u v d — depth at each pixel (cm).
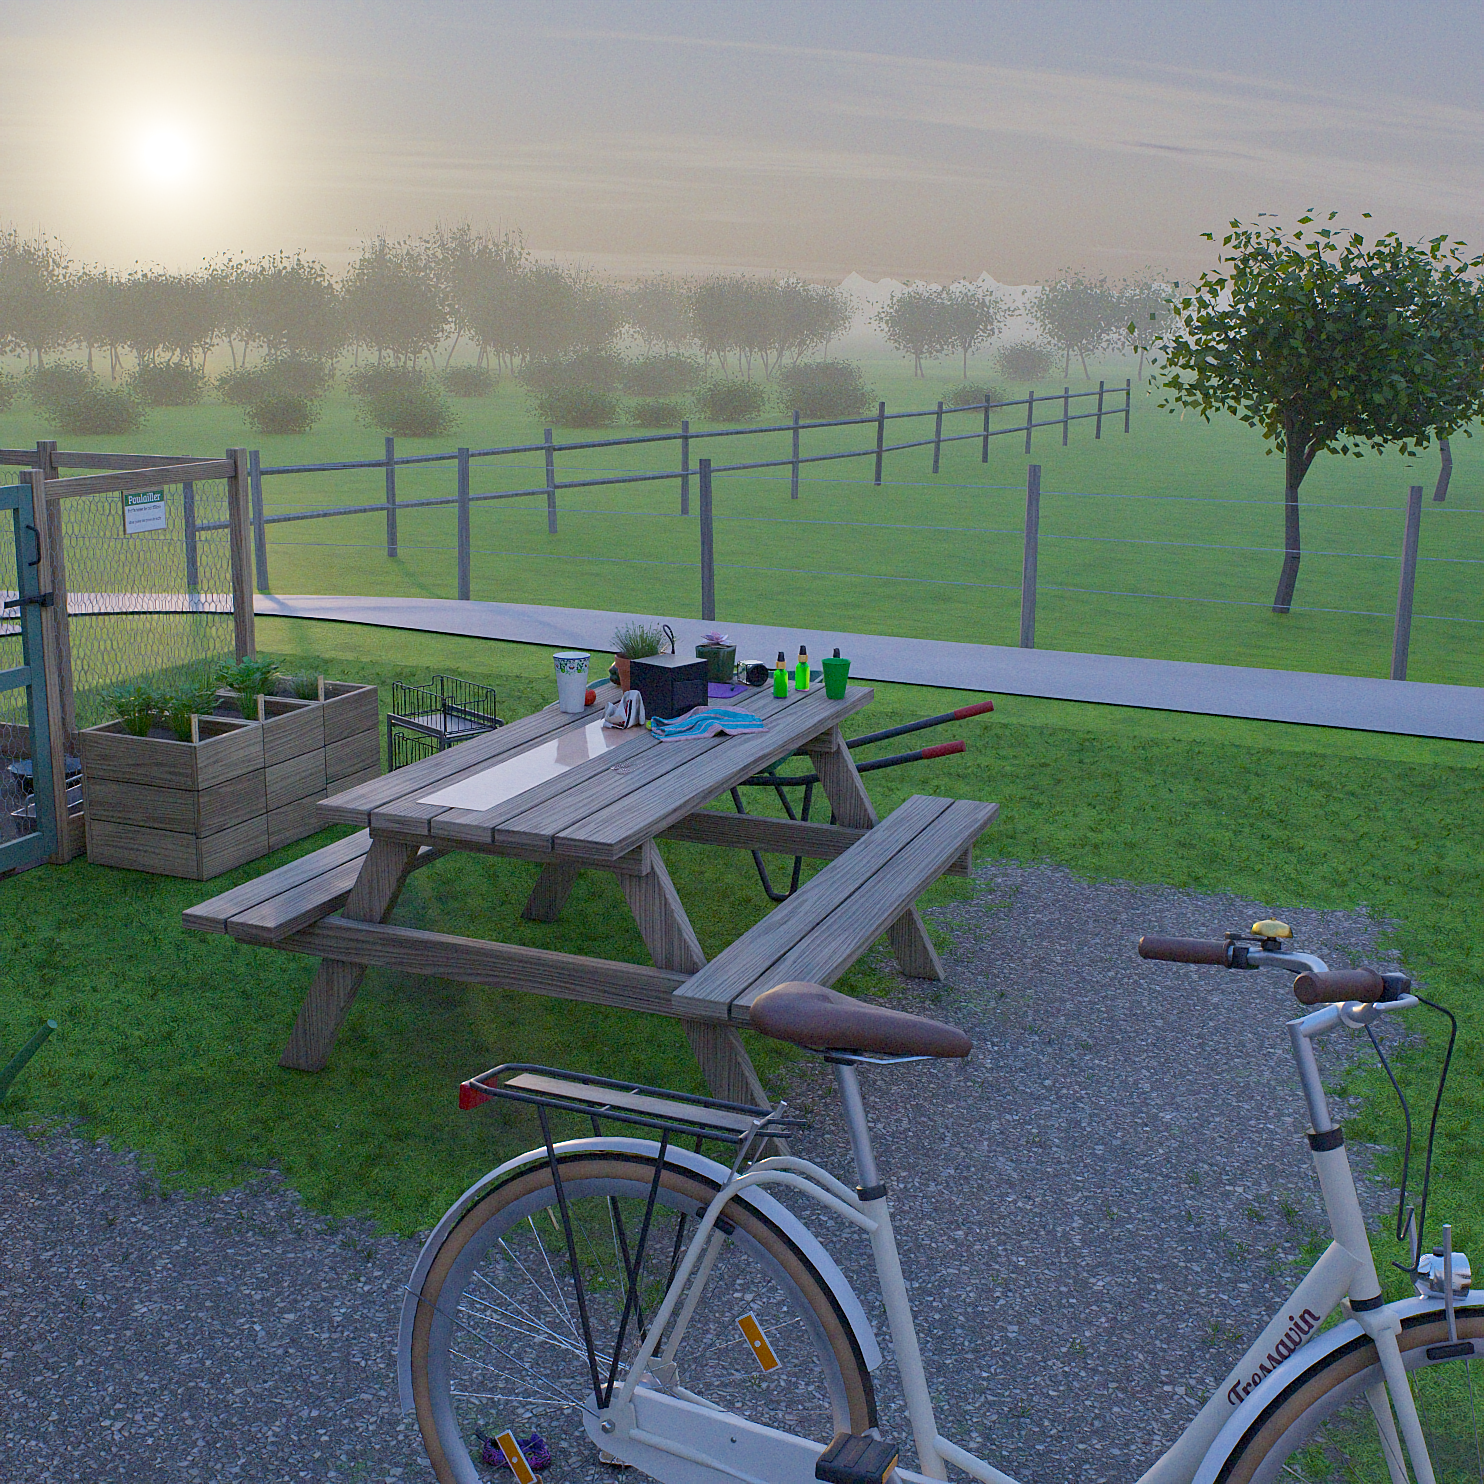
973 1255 351.2
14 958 502.9
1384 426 1496.2
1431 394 1286.7
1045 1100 421.7
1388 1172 386.5
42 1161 383.0
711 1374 310.2
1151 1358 316.1
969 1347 319.3
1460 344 1374.6
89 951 509.7
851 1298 230.4
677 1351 317.0
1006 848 618.0
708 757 431.7
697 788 403.5
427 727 665.4
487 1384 306.1
